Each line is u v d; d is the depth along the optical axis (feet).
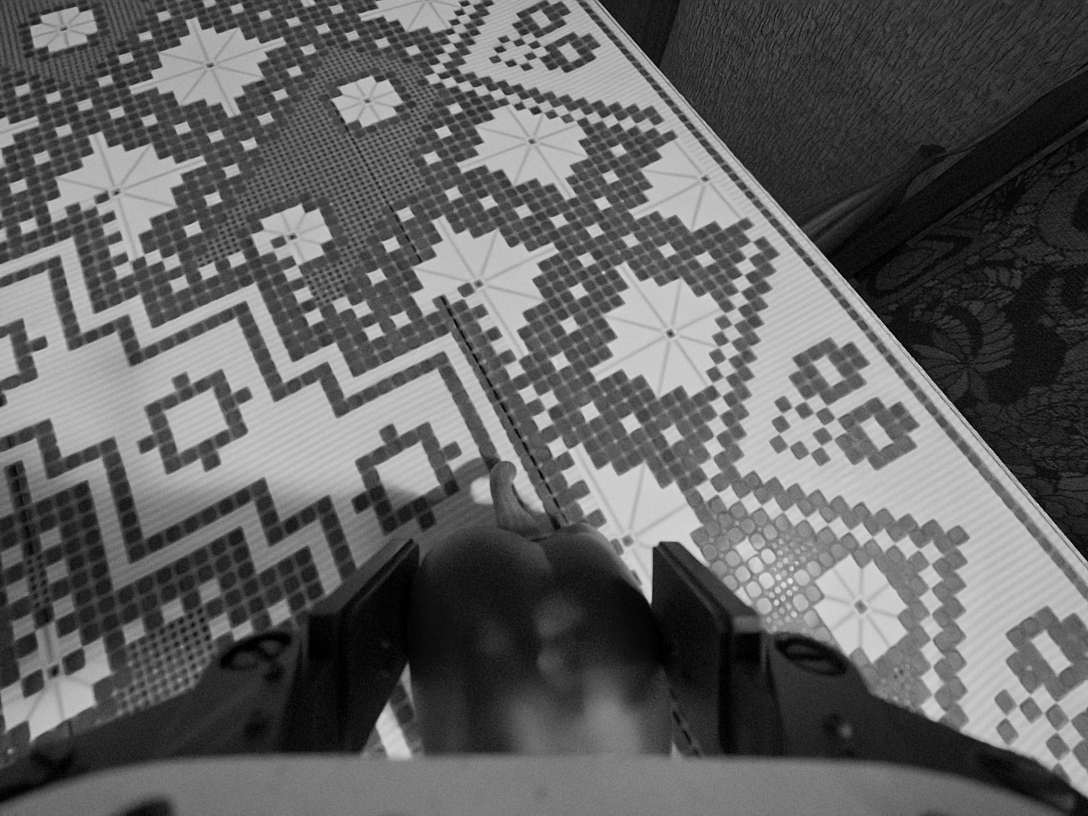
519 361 0.560
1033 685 0.472
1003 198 1.006
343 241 0.607
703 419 0.547
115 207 0.603
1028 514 0.516
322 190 0.630
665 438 0.537
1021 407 1.113
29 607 0.447
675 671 0.271
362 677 0.222
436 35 0.750
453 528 0.491
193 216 0.608
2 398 0.514
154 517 0.478
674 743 0.436
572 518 0.504
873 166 1.711
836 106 1.725
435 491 0.505
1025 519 0.530
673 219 0.649
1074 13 1.103
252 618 0.452
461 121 0.690
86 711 0.421
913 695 0.460
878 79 1.555
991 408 1.174
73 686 0.425
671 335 0.586
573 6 0.766
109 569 0.460
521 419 0.538
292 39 0.730
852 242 1.464
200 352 0.542
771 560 0.500
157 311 0.560
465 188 0.647
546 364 0.564
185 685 0.433
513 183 0.651
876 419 0.550
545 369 0.561
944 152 1.222
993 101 1.317
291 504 0.490
